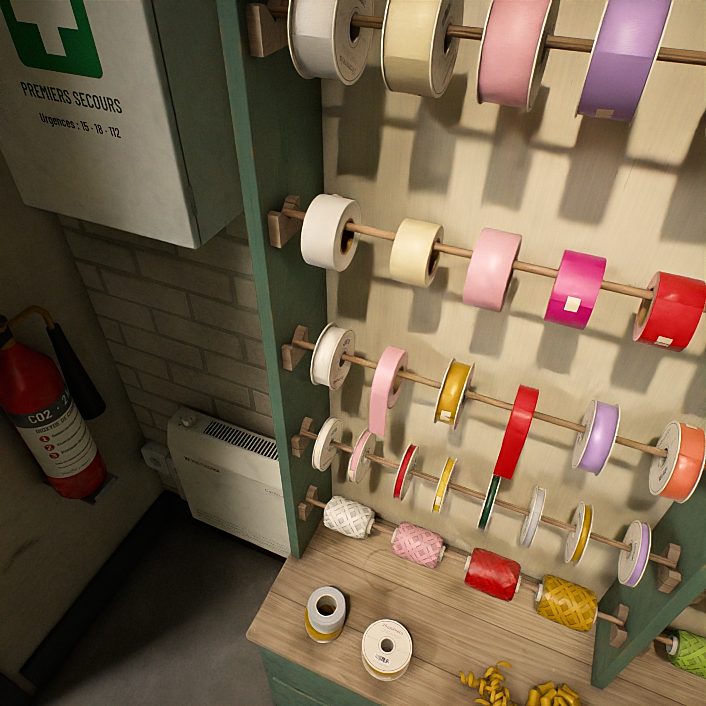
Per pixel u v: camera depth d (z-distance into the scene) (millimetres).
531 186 635
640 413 773
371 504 1219
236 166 789
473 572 943
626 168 582
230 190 792
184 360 1218
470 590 1118
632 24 381
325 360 732
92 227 1054
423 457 1036
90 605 1506
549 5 395
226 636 1521
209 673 1452
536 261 691
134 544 1623
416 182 689
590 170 598
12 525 1188
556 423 678
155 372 1302
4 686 1284
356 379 973
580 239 651
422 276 584
